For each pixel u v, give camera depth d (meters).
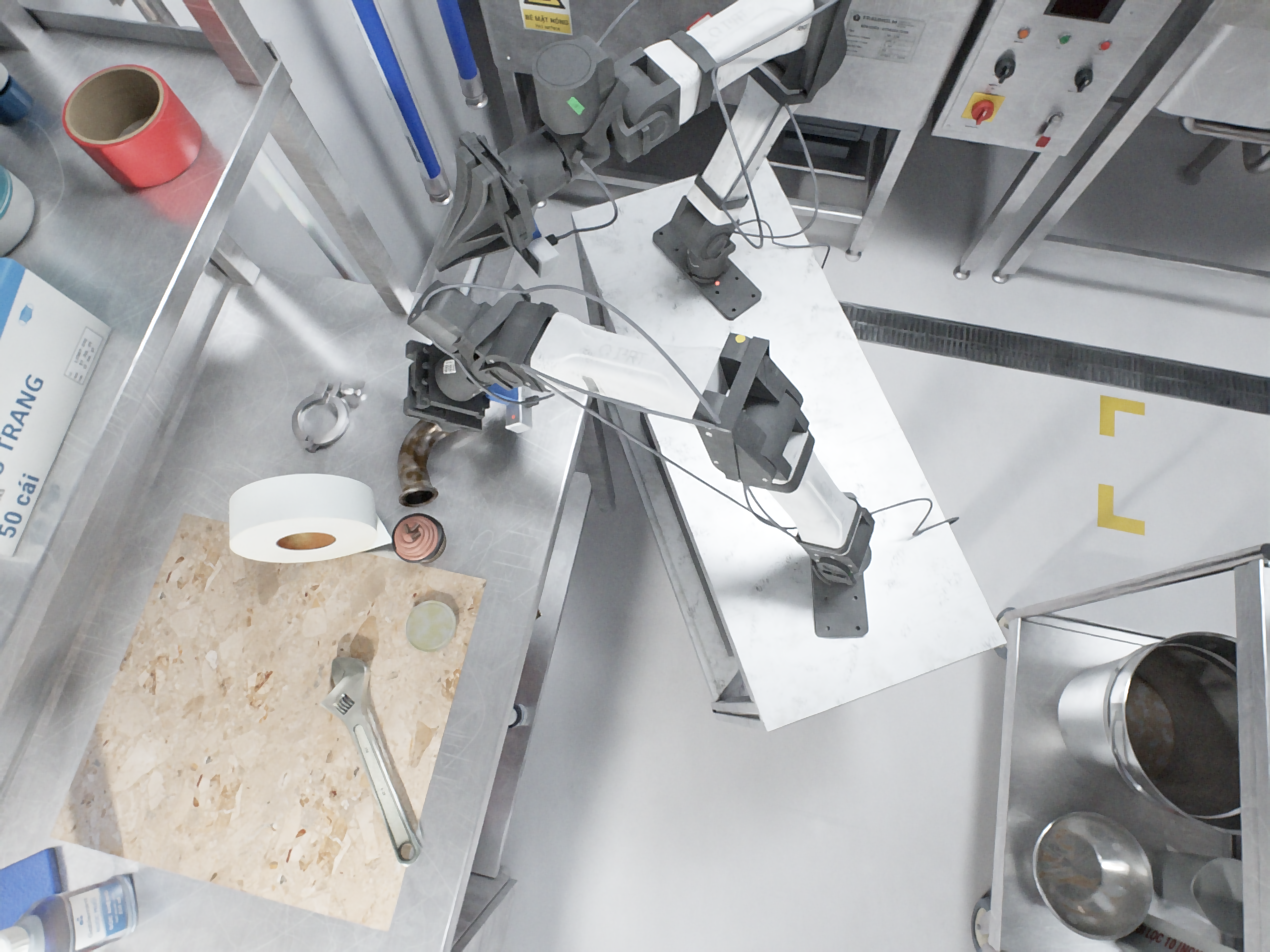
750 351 0.609
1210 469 1.846
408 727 0.844
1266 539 1.786
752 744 1.670
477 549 0.911
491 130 1.946
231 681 0.866
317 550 0.871
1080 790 1.435
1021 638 1.530
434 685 0.859
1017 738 1.468
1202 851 1.394
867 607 0.955
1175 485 1.835
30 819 0.825
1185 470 1.847
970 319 1.999
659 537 1.688
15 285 0.479
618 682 1.721
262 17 1.016
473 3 1.678
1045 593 1.759
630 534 1.834
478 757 0.834
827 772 1.647
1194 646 1.311
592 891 1.584
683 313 1.100
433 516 0.926
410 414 0.811
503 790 1.468
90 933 0.723
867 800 1.626
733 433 0.608
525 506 0.927
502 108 1.992
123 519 0.927
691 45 0.701
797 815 1.621
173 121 0.583
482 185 0.637
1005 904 1.376
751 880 1.582
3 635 0.491
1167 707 1.476
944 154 2.176
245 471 0.952
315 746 0.840
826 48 0.769
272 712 0.854
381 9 1.310
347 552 0.900
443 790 0.824
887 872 1.580
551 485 0.935
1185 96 1.420
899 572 0.968
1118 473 1.849
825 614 0.944
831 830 1.609
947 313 2.006
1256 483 1.831
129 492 0.931
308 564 0.909
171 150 0.591
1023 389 1.929
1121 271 2.034
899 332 2.093
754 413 0.652
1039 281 2.031
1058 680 1.501
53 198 0.606
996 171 2.152
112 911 0.759
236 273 1.011
